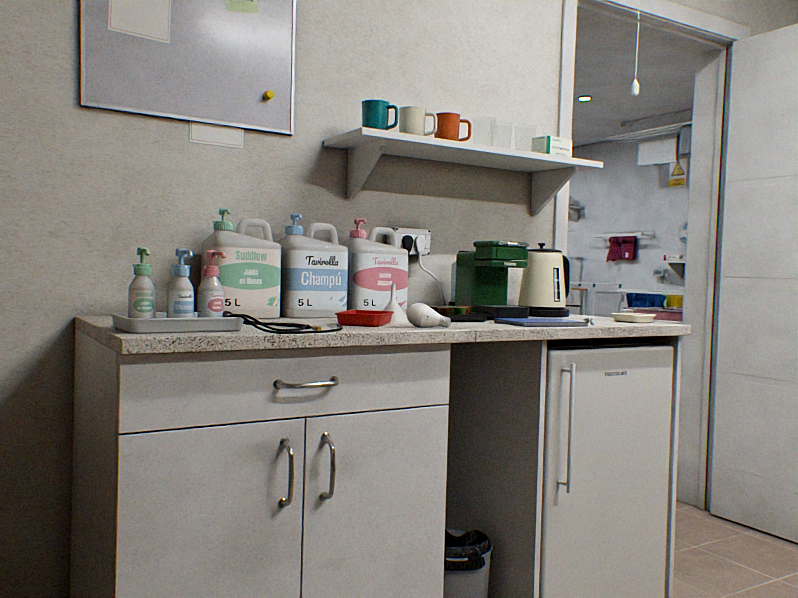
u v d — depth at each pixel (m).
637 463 2.081
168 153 1.901
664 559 2.164
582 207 8.474
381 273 2.053
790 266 2.889
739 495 3.072
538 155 2.262
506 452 1.986
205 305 1.519
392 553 1.652
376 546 1.628
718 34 3.049
